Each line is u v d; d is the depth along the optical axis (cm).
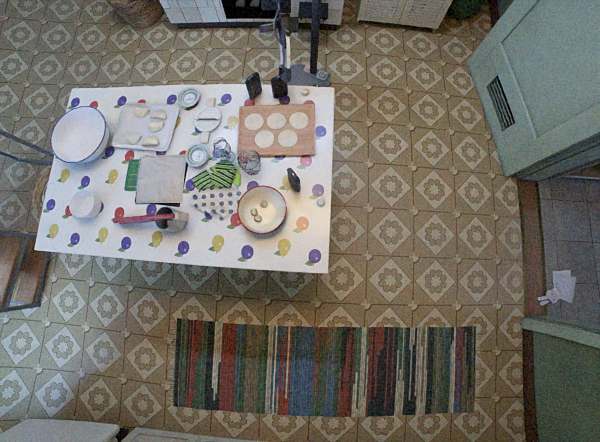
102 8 217.2
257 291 177.6
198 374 167.9
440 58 208.0
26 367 167.4
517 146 172.7
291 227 107.6
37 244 106.0
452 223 185.2
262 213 108.2
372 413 164.1
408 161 192.4
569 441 136.7
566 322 145.6
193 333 172.3
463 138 196.0
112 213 108.3
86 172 111.4
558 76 137.0
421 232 184.1
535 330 160.0
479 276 179.1
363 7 193.4
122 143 113.4
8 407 163.3
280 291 177.6
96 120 112.9
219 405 164.6
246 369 168.8
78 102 117.3
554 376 145.7
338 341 172.1
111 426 147.7
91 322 172.9
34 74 205.8
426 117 198.5
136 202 108.8
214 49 208.4
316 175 111.0
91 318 173.3
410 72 205.2
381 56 207.4
